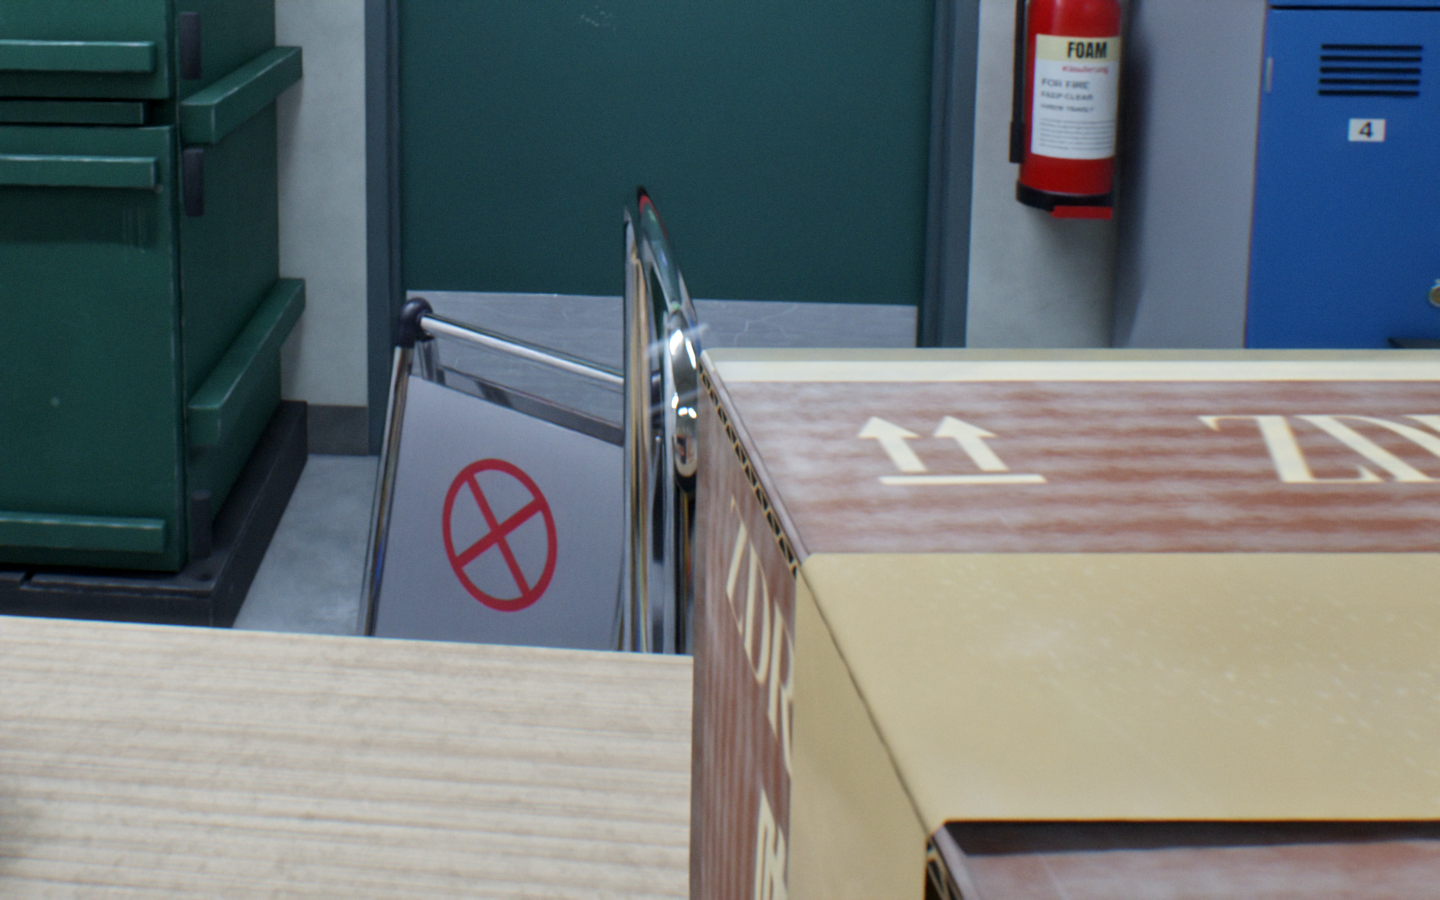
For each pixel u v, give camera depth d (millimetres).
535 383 2481
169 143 1744
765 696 194
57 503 1811
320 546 2111
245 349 2024
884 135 2368
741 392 231
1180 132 2022
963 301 2298
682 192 2416
